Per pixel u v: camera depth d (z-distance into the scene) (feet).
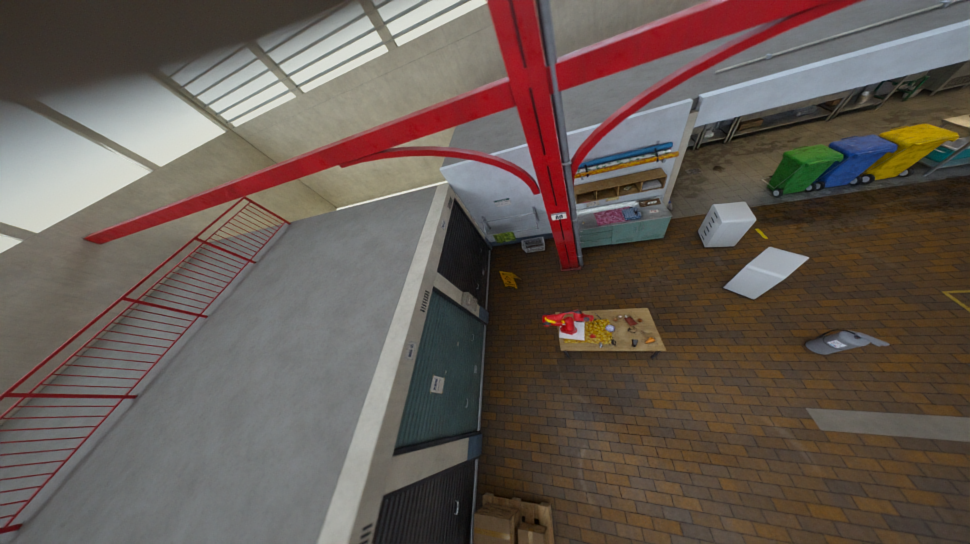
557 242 14.113
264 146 28.963
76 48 0.306
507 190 15.161
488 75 21.201
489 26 18.389
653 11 17.183
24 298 15.213
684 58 13.096
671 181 13.828
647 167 13.112
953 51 8.353
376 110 24.437
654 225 14.646
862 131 16.261
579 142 12.081
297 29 0.537
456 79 21.615
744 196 16.029
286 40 0.531
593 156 12.720
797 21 5.832
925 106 15.918
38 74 0.279
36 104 0.280
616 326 11.148
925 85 16.314
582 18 17.708
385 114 24.739
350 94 23.246
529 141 8.682
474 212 17.168
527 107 7.673
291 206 31.693
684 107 10.399
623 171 13.427
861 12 10.367
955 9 8.557
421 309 9.705
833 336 9.219
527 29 6.053
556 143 8.688
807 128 17.939
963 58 8.496
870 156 12.618
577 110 13.301
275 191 30.251
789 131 18.315
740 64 10.652
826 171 14.018
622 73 14.533
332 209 37.371
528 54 6.491
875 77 9.109
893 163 12.884
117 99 0.348
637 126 11.222
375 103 23.844
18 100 0.268
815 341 10.005
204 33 0.421
